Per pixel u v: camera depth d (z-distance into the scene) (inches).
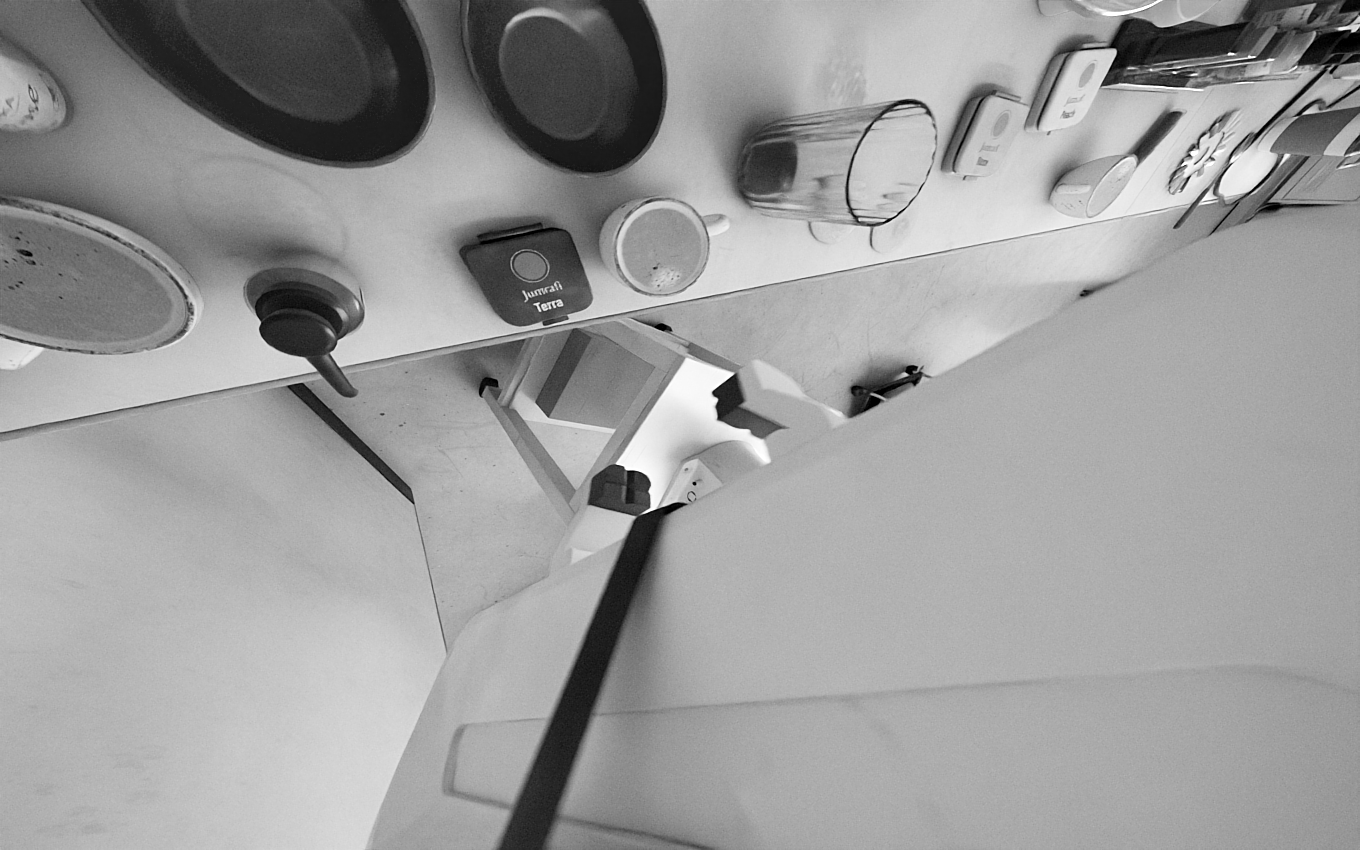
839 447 2.06
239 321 8.19
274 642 16.67
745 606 2.04
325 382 35.97
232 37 5.91
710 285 12.82
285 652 16.90
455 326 10.14
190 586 14.62
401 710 21.94
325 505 26.97
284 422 28.28
